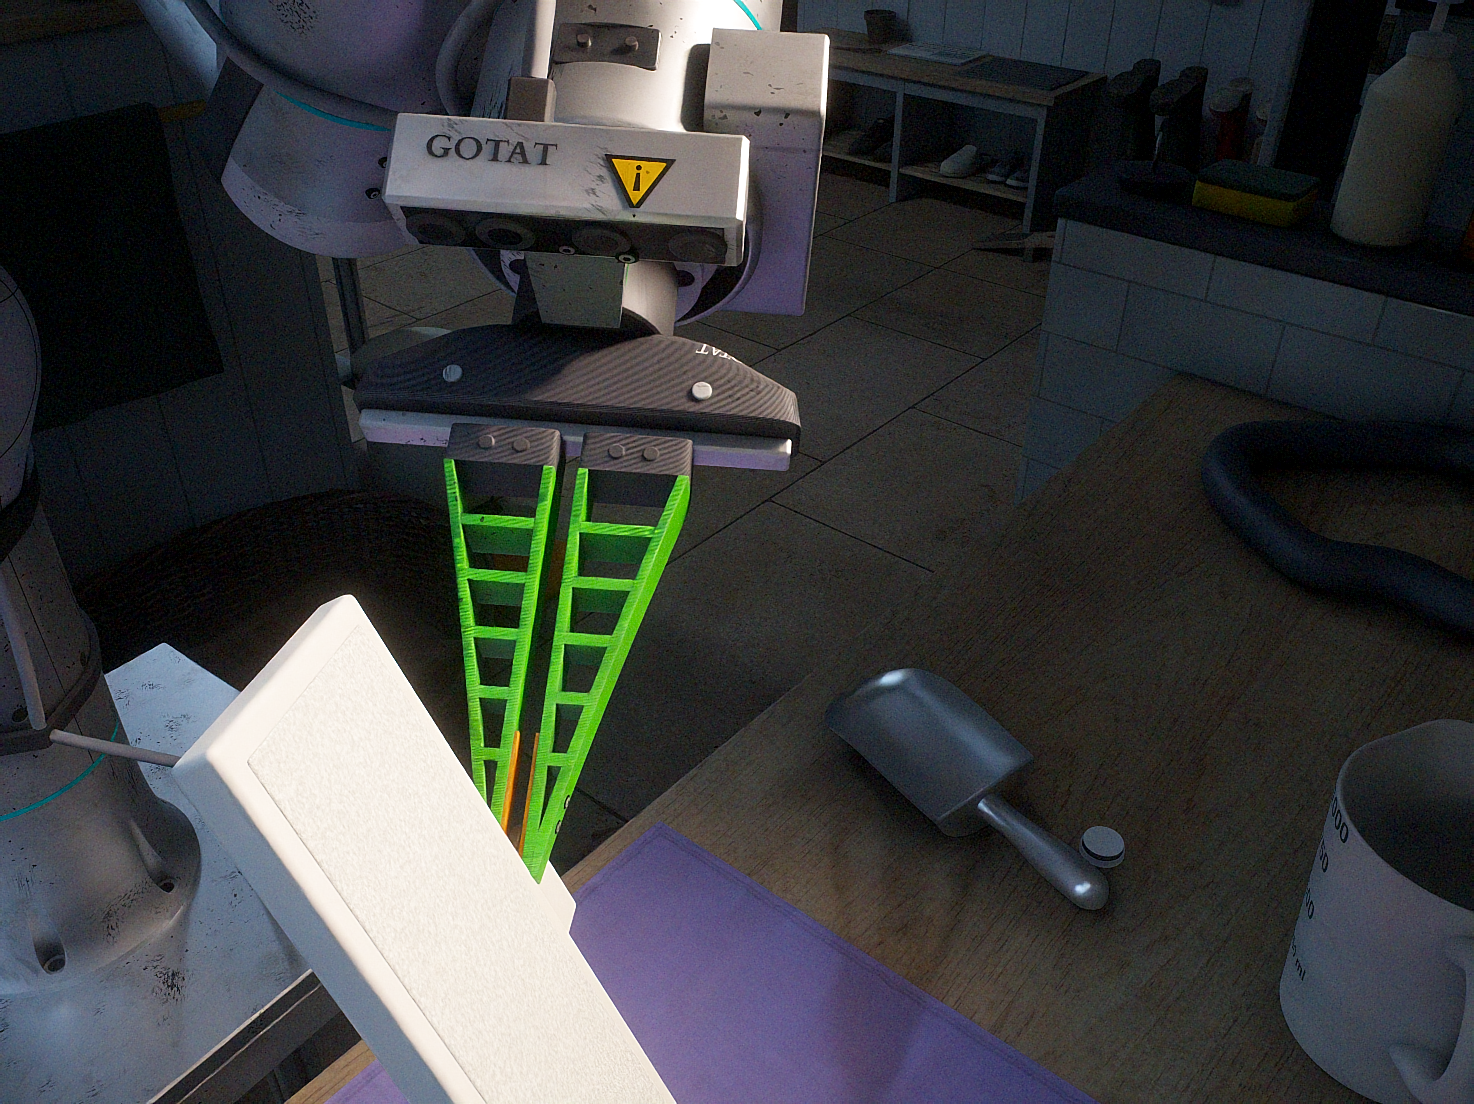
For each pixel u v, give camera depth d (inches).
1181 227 44.65
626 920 25.54
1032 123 168.36
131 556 83.04
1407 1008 20.62
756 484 108.52
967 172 165.57
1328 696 31.49
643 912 25.71
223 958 28.40
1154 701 31.32
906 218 166.07
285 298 84.86
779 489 107.84
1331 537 37.60
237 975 28.02
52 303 68.83
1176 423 43.64
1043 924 25.53
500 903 10.78
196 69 19.03
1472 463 39.44
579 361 13.84
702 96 14.23
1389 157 40.47
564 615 12.64
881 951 24.96
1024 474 53.93
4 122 67.49
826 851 27.15
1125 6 153.68
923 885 26.37
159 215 72.30
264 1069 28.11
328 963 8.68
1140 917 25.68
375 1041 8.92
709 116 13.86
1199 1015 23.75
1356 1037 21.70
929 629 33.76
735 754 29.68
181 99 74.42
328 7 16.09
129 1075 25.96
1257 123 149.56
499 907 10.73
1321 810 28.21
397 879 9.47
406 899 9.47
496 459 13.36
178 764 8.21
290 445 89.61
